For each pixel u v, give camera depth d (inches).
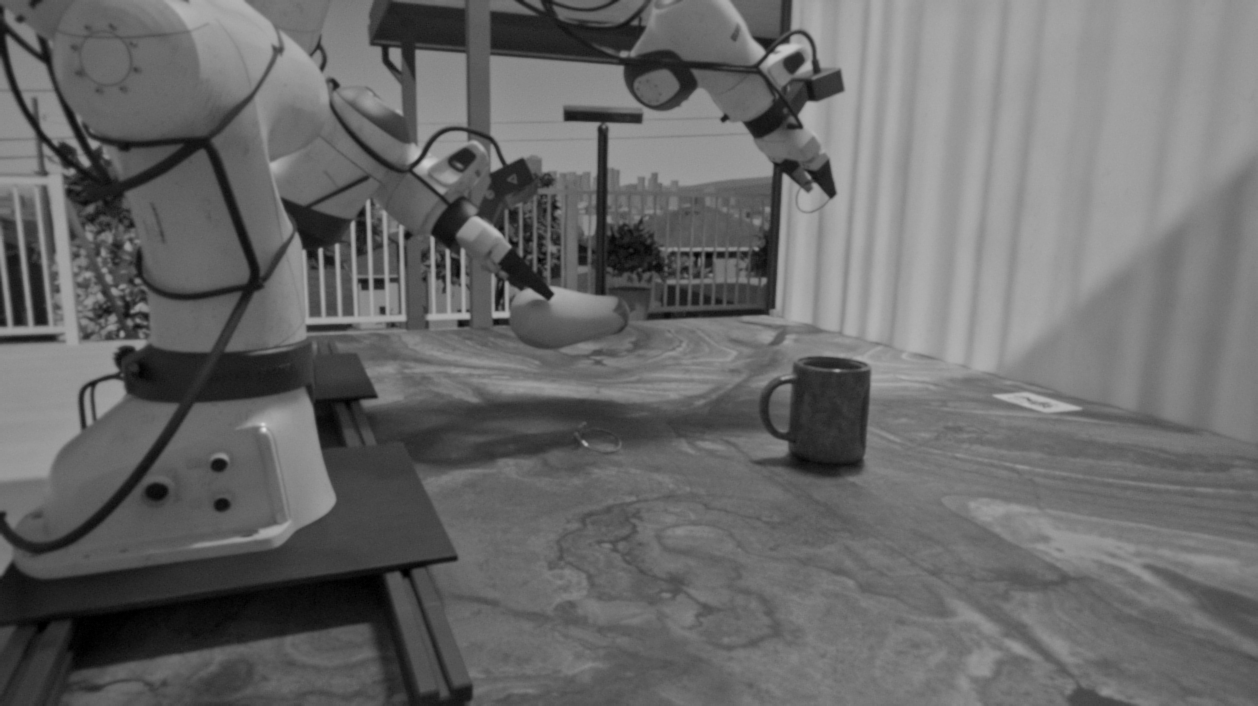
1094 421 45.90
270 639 22.23
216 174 21.58
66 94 20.59
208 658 21.28
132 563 22.96
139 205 23.07
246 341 24.48
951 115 60.09
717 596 25.13
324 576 22.91
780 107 43.47
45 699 18.66
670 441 40.52
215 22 21.55
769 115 43.35
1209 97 43.61
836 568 27.19
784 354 62.93
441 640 20.10
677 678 20.87
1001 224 56.27
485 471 35.68
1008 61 54.87
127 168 22.14
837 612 24.34
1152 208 46.65
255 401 24.83
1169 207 45.67
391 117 35.12
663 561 27.42
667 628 23.24
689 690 20.38
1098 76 49.12
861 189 69.47
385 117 34.84
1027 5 53.45
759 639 22.77
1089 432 43.71
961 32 58.74
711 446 39.87
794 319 79.30
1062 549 29.05
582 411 45.61
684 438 41.06
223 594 21.99
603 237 72.63
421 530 25.88
